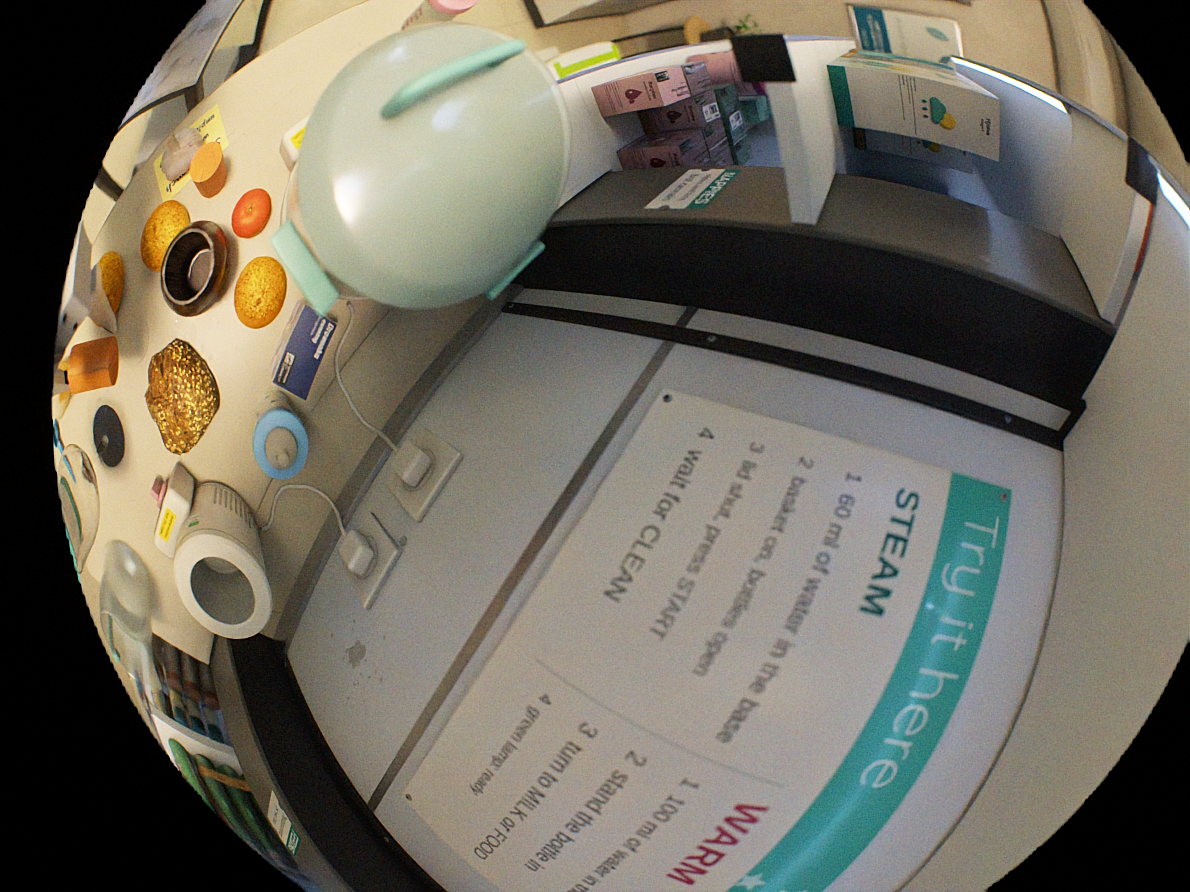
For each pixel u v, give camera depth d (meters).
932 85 0.192
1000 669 0.116
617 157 0.454
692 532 0.254
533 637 0.234
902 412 0.260
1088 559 0.092
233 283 0.209
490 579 0.278
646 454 0.302
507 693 0.208
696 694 0.185
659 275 0.388
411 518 0.340
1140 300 0.061
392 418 0.437
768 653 0.190
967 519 0.187
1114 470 0.088
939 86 0.187
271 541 0.290
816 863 0.073
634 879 0.091
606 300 0.450
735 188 0.327
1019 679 0.102
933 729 0.113
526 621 0.243
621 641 0.220
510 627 0.243
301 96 0.182
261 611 0.191
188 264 0.141
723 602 0.219
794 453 0.266
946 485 0.208
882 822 0.080
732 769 0.145
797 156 0.214
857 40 0.947
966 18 0.466
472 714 0.199
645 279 0.403
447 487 0.351
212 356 0.203
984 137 0.195
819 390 0.297
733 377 0.331
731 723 0.167
